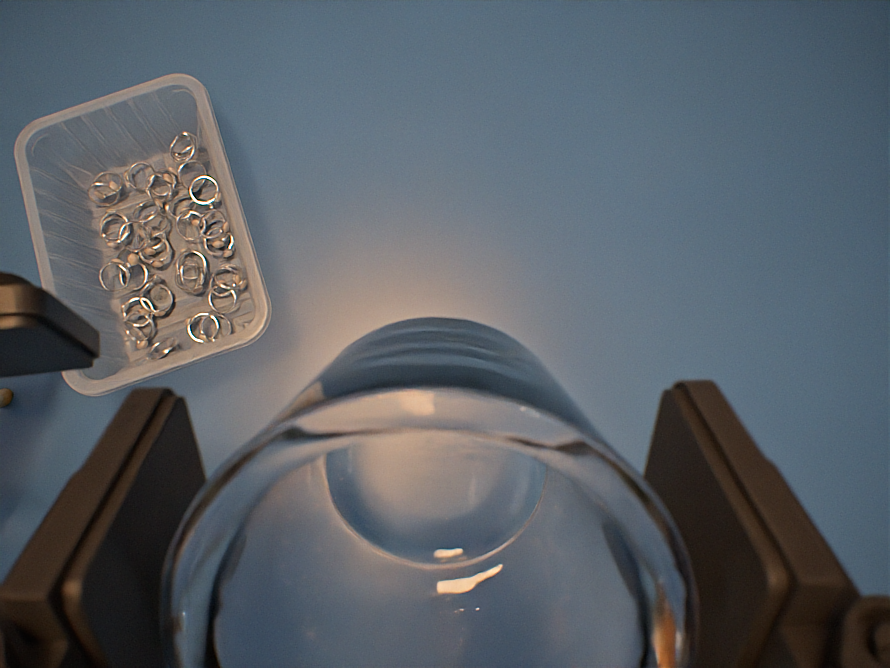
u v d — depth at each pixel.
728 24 0.463
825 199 0.434
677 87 0.454
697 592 0.089
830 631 0.071
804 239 0.429
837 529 0.392
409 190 0.445
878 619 0.068
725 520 0.080
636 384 0.413
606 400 0.412
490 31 0.468
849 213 0.432
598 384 0.414
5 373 0.127
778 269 0.425
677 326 0.420
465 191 0.443
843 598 0.074
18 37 0.480
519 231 0.436
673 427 0.097
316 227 0.441
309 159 0.452
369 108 0.458
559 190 0.441
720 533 0.081
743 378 0.412
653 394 0.412
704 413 0.091
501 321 0.424
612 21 0.466
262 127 0.458
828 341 0.415
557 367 0.417
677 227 0.433
